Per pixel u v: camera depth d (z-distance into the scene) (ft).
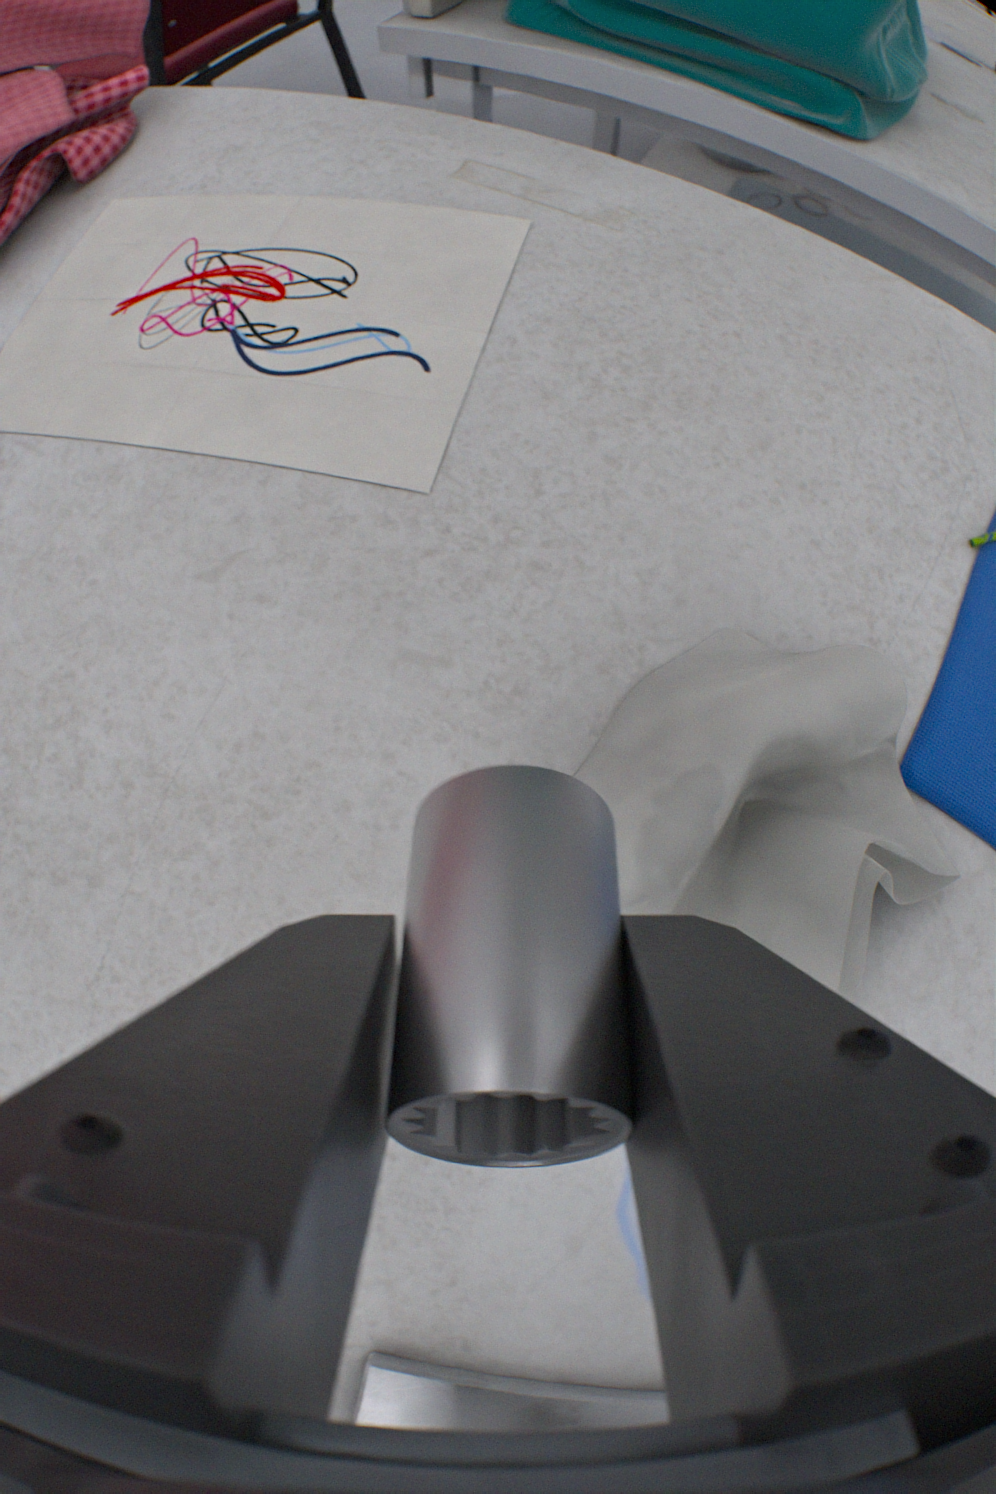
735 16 1.089
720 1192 0.192
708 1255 0.179
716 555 0.988
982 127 1.352
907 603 0.970
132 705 0.953
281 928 0.368
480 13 1.408
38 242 1.200
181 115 1.301
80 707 0.954
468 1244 0.793
